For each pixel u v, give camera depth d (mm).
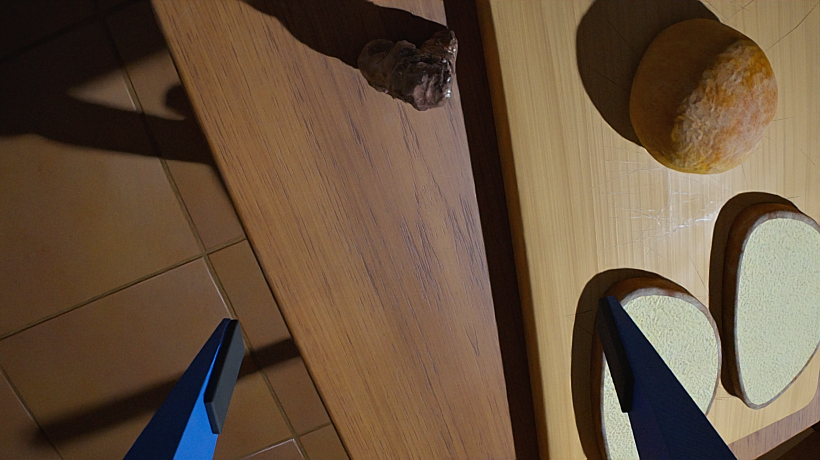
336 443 1487
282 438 1450
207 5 387
